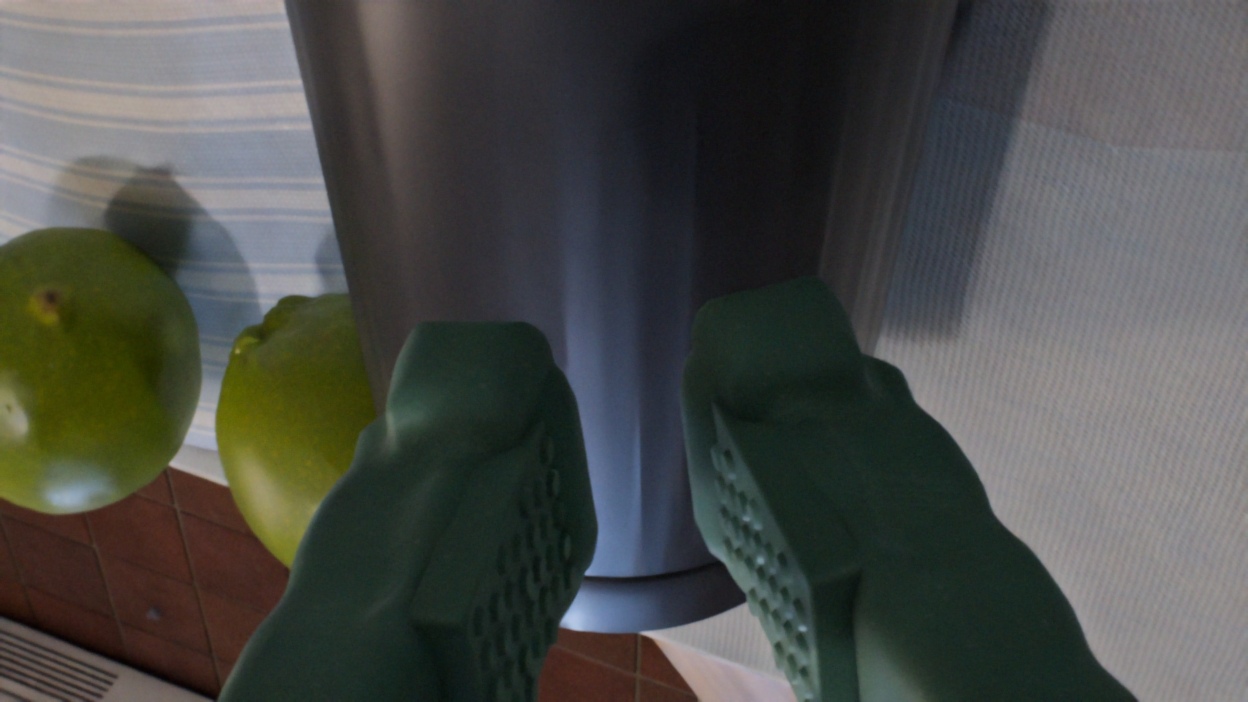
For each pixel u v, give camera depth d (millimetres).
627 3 202
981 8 296
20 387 381
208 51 373
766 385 178
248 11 361
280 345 368
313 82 243
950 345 347
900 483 171
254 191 397
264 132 383
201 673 2531
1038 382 344
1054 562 375
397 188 239
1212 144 295
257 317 427
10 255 391
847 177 239
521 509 176
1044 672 149
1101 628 383
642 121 216
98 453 394
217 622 2416
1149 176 304
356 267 268
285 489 360
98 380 386
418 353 183
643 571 293
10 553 2523
